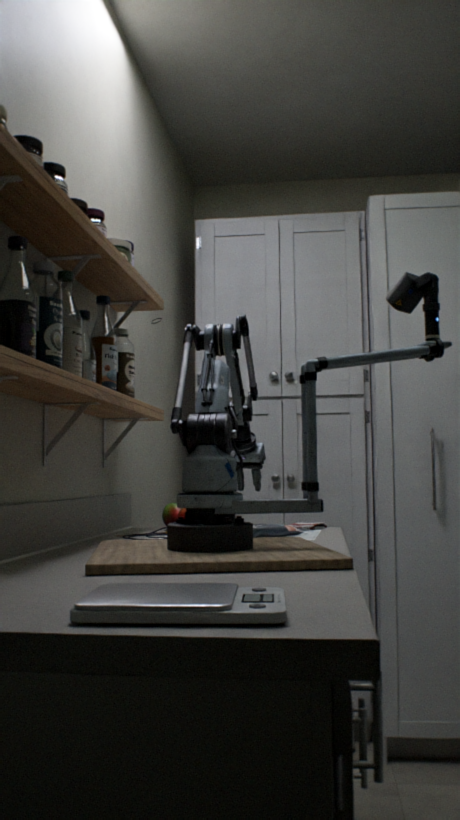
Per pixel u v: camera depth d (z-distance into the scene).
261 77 2.544
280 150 3.136
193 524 1.300
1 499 1.344
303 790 0.668
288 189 3.473
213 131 2.954
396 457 2.712
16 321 1.217
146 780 0.687
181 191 3.203
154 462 2.585
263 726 0.678
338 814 0.687
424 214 2.775
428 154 3.177
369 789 2.426
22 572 1.163
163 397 2.755
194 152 3.148
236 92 2.646
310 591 0.954
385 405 2.726
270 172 3.369
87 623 0.758
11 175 1.147
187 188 3.354
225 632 0.711
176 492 2.960
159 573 1.132
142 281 1.876
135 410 1.775
